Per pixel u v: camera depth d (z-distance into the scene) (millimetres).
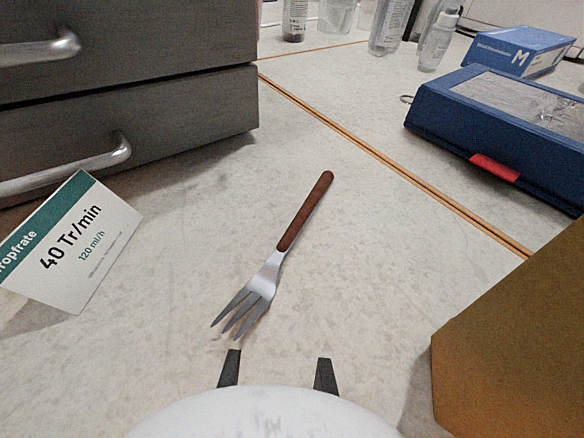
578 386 86
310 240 236
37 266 163
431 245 243
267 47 592
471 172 325
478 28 815
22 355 161
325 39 669
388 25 556
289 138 346
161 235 228
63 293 173
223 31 234
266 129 357
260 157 313
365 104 432
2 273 149
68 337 169
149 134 251
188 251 219
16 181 182
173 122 258
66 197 185
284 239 215
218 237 231
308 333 182
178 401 55
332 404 53
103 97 210
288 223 247
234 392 53
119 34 191
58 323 174
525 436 111
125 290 193
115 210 215
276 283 201
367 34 734
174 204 253
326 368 80
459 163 337
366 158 329
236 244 227
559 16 676
